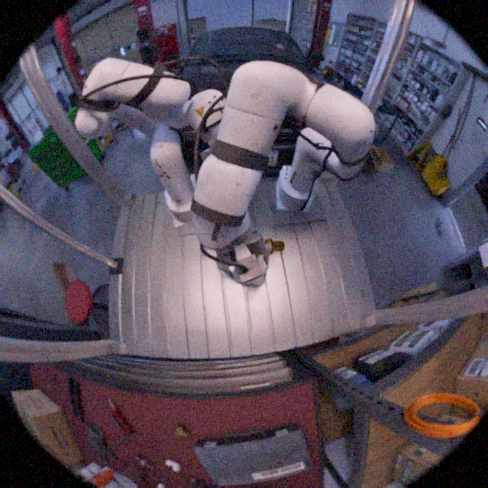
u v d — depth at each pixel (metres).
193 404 0.322
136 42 2.757
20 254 1.368
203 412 0.313
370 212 1.694
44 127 3.509
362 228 1.613
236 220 0.241
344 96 0.160
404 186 1.910
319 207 0.609
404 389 0.209
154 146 0.338
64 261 1.401
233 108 0.174
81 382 0.288
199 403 0.325
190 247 0.559
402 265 1.454
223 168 0.197
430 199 1.867
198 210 0.233
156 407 0.305
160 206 0.621
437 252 1.511
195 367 0.546
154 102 0.221
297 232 0.585
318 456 0.230
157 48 1.656
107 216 1.636
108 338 1.144
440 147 1.562
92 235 1.542
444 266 1.432
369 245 1.540
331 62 3.285
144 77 0.141
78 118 0.168
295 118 0.226
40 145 0.914
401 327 0.681
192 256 0.548
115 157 2.046
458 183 1.406
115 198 0.570
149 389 0.343
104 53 2.499
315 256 0.553
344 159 0.239
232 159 0.195
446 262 1.452
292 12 2.563
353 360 0.638
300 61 1.575
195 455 0.237
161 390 0.349
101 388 0.298
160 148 0.334
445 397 0.068
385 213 1.700
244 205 0.234
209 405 0.324
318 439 0.266
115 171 1.919
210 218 0.233
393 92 2.029
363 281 0.519
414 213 1.729
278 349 0.444
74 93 3.241
